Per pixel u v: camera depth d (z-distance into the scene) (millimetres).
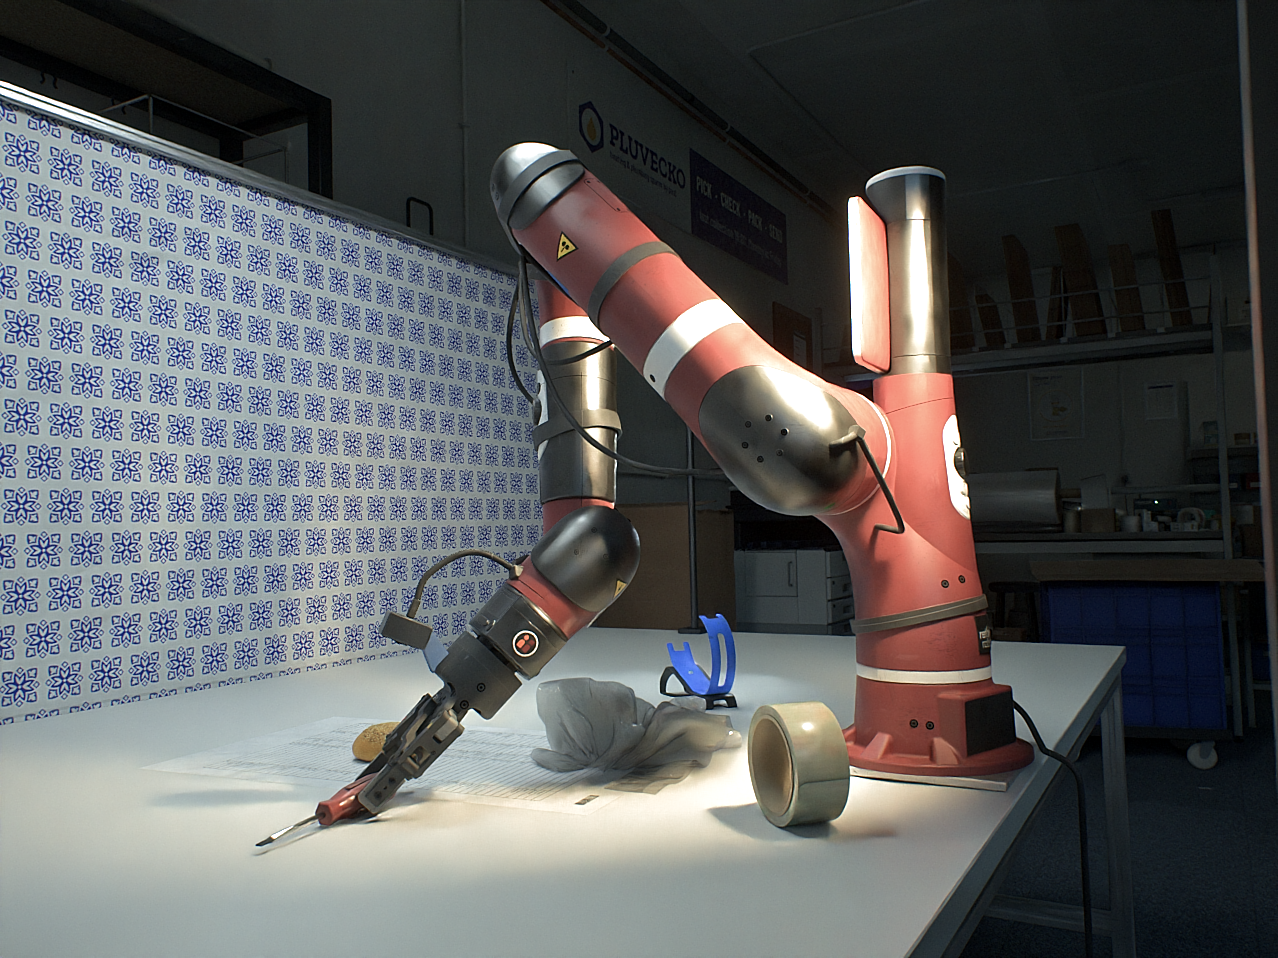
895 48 4708
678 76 4788
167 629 1632
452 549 2243
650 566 3723
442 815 900
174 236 1675
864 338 983
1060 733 1186
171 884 741
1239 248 8168
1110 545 4628
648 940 618
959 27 4526
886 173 1063
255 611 1780
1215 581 3894
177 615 1648
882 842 797
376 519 2045
